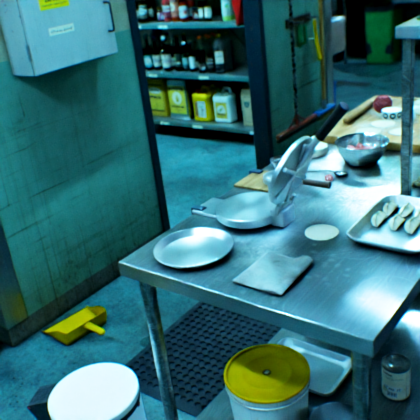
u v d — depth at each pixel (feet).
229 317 8.885
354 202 5.462
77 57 8.256
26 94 8.297
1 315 8.621
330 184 5.697
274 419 5.276
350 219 5.160
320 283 4.293
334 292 4.168
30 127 8.436
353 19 25.293
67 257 9.368
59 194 9.041
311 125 15.130
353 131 6.999
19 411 7.549
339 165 6.338
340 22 15.848
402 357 6.033
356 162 6.162
